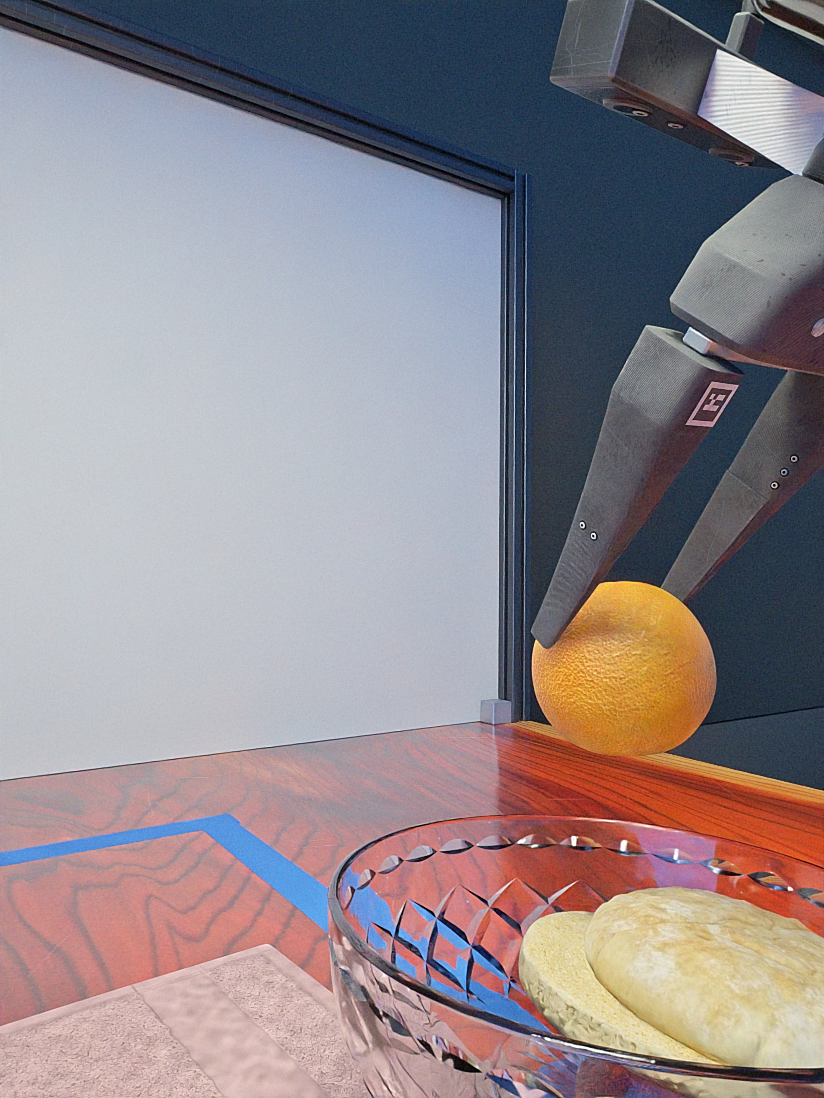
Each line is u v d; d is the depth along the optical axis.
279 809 0.839
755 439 0.327
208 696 1.083
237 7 1.365
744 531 0.333
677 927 0.287
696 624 0.322
